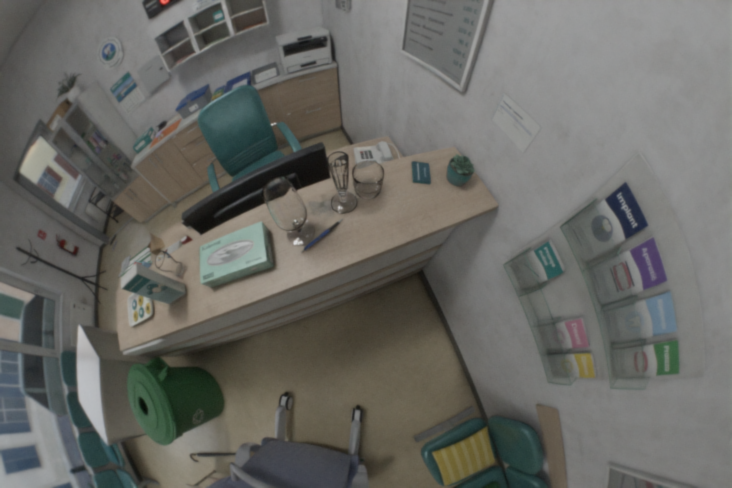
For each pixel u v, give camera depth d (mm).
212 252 493
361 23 775
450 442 847
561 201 393
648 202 144
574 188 339
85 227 1102
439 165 678
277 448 758
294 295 875
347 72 1350
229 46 1013
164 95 993
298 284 524
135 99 758
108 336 801
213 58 1028
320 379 1367
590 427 275
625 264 224
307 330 1500
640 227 172
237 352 1390
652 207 137
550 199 428
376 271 1044
